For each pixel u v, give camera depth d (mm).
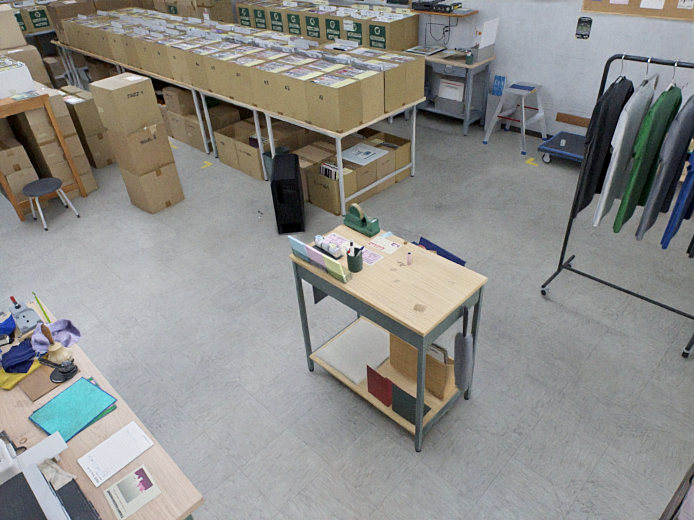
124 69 5970
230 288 3491
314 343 3010
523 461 2316
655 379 2648
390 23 5212
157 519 1332
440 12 5073
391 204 4304
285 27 6339
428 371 2441
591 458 2308
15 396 1705
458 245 3750
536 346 2886
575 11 4460
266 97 4127
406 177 4697
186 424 2592
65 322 1942
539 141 5176
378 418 2552
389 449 2406
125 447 1512
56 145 4461
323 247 2350
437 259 2281
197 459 2423
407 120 5867
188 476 2354
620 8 4199
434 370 2401
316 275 2306
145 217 4373
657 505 2118
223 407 2666
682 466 2251
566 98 4865
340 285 2172
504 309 3154
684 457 2285
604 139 2647
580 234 3773
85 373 1772
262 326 3158
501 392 2638
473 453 2363
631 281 3301
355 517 2152
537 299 3212
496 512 2134
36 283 3674
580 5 4410
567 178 4496
